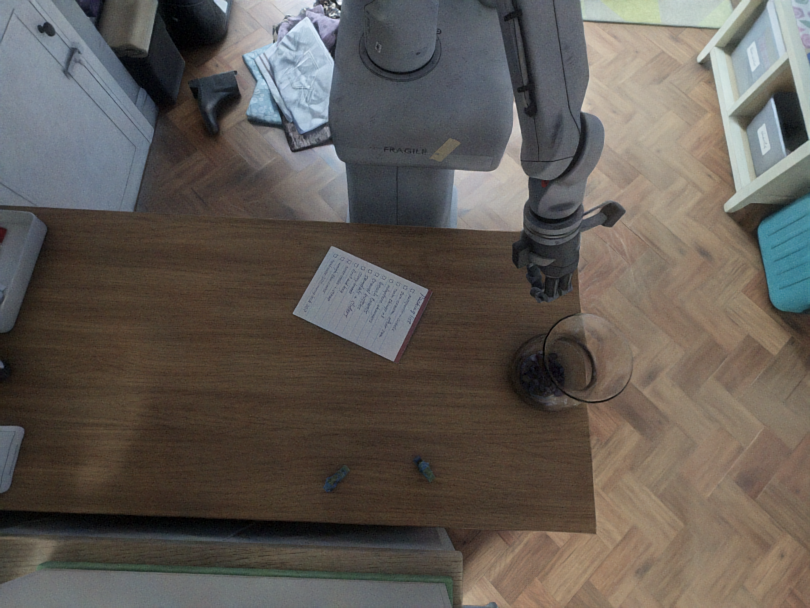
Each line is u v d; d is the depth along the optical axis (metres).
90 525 0.734
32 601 0.490
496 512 0.698
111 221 0.821
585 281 1.611
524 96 0.348
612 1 1.996
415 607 0.520
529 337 0.781
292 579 0.601
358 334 0.769
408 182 0.844
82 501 0.685
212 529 0.743
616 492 1.407
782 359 1.549
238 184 1.682
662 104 1.848
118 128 1.525
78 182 1.354
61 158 1.284
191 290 0.787
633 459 1.438
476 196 1.698
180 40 1.821
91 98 1.389
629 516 1.388
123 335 0.761
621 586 1.332
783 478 1.435
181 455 0.708
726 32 1.757
